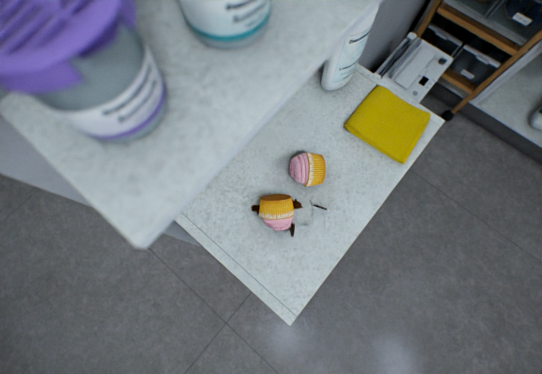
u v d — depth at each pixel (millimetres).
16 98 214
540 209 1470
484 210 1469
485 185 1508
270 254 502
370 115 566
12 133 236
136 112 177
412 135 554
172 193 192
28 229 1448
